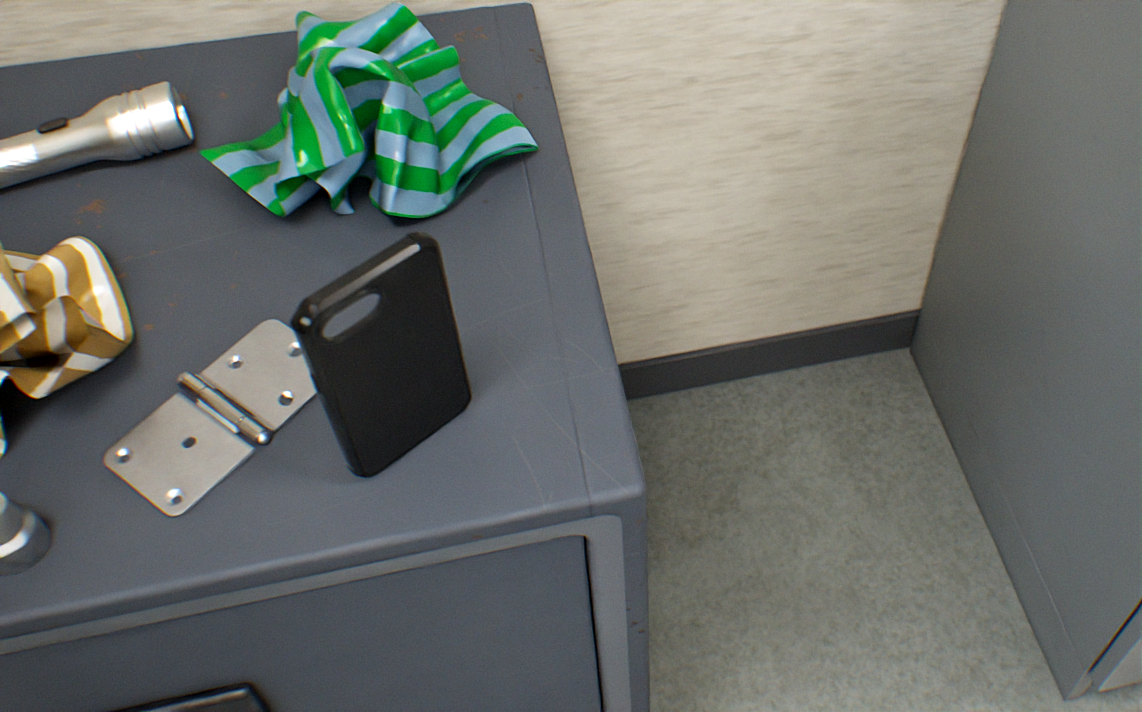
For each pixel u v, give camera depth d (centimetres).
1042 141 101.8
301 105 70.8
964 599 123.2
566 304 71.0
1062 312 103.2
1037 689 117.1
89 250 69.6
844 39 104.4
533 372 67.6
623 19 96.6
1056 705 116.1
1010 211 110.3
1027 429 114.4
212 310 69.9
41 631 58.3
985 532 128.5
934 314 134.2
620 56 99.5
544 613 71.6
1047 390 108.7
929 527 128.7
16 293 61.4
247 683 68.8
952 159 120.9
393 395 59.5
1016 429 116.9
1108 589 103.2
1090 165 94.4
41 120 80.4
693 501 129.9
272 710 72.5
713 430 136.1
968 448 130.5
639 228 117.0
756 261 125.8
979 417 125.9
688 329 132.2
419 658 72.1
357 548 60.1
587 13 95.2
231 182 77.0
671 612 121.3
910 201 124.5
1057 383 106.4
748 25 100.4
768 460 133.7
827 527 128.3
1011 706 115.9
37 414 64.7
